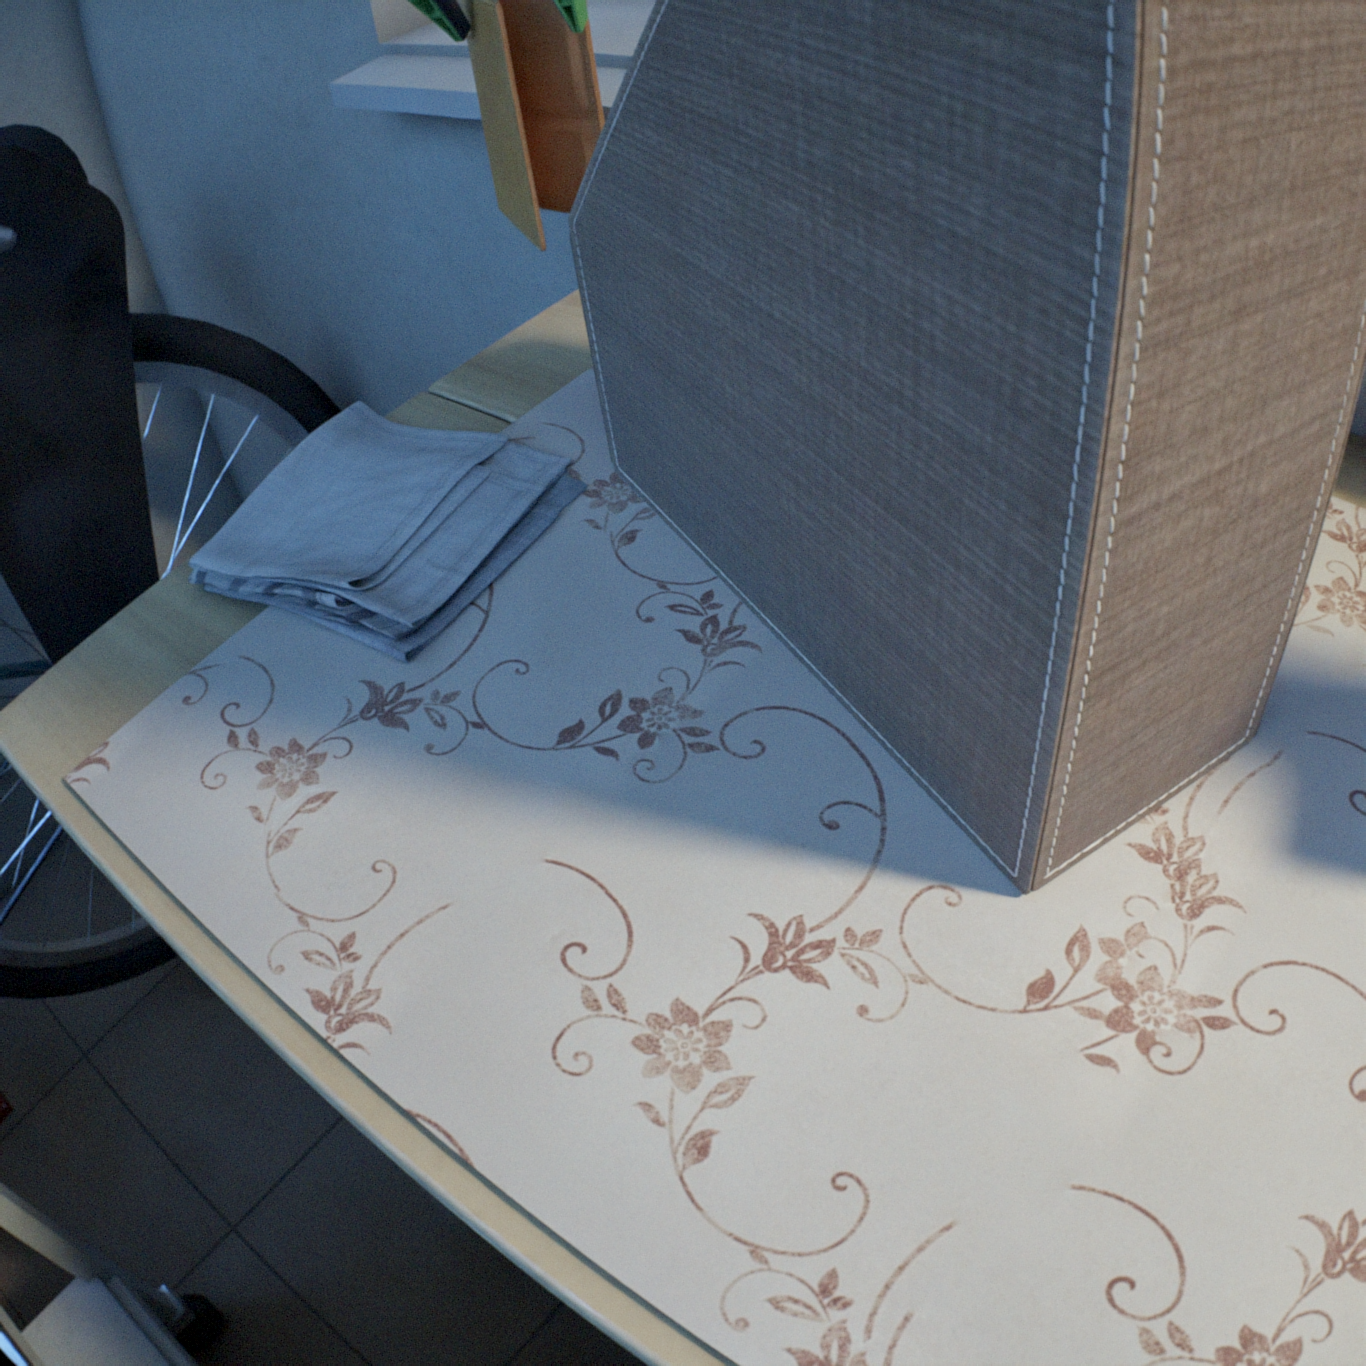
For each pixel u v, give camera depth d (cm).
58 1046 113.7
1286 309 22.4
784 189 27.2
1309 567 30.5
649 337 39.1
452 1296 93.8
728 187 29.6
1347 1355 21.8
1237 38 16.9
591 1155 28.5
